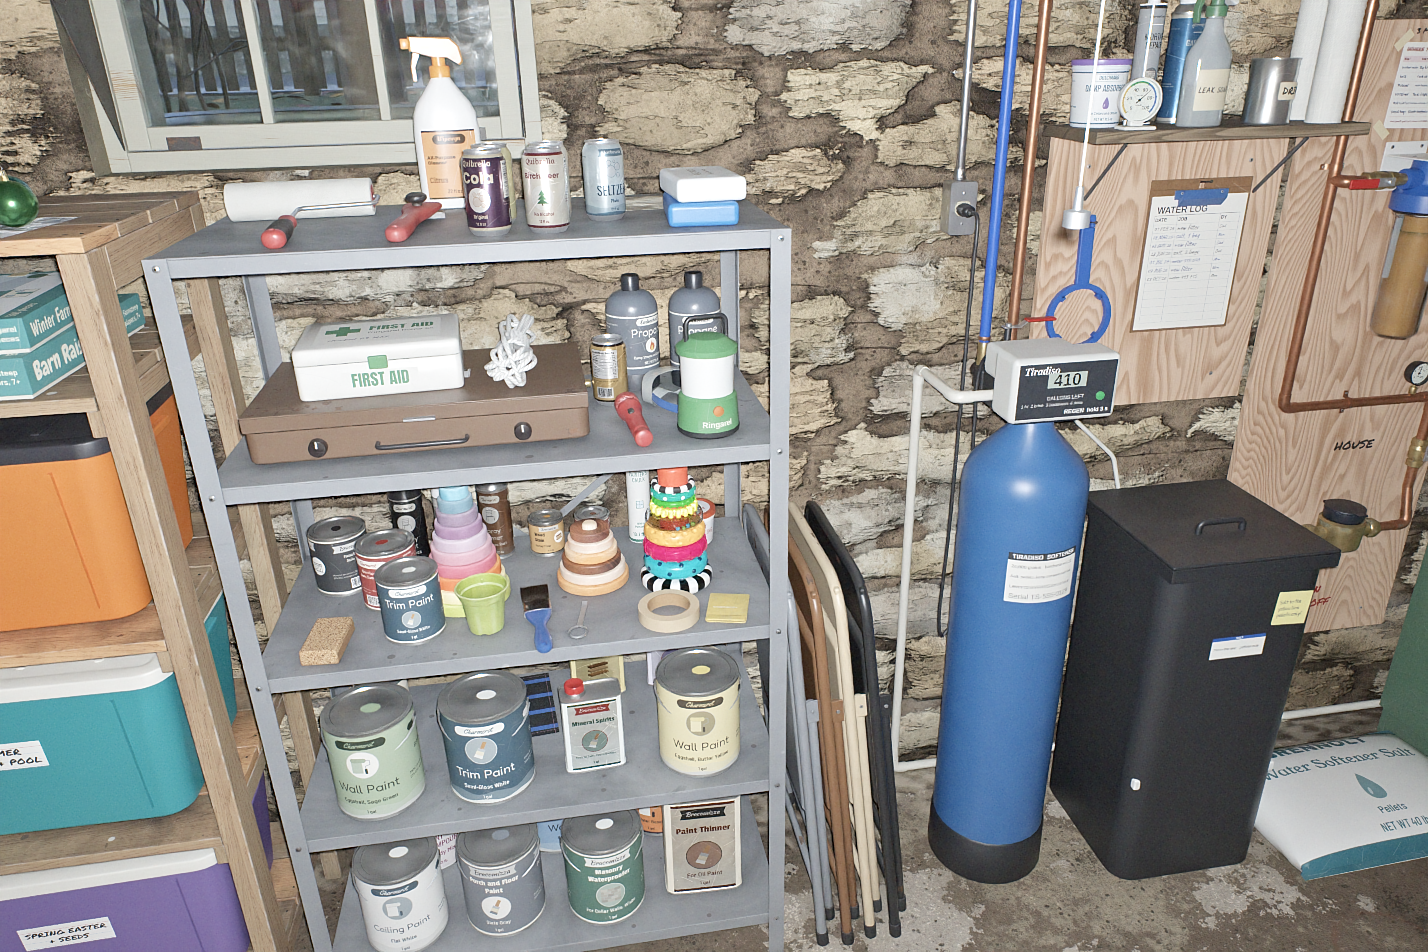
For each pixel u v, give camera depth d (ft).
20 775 5.418
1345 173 6.817
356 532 6.113
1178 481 7.924
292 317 6.244
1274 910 7.120
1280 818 7.570
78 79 5.693
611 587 6.153
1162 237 6.718
